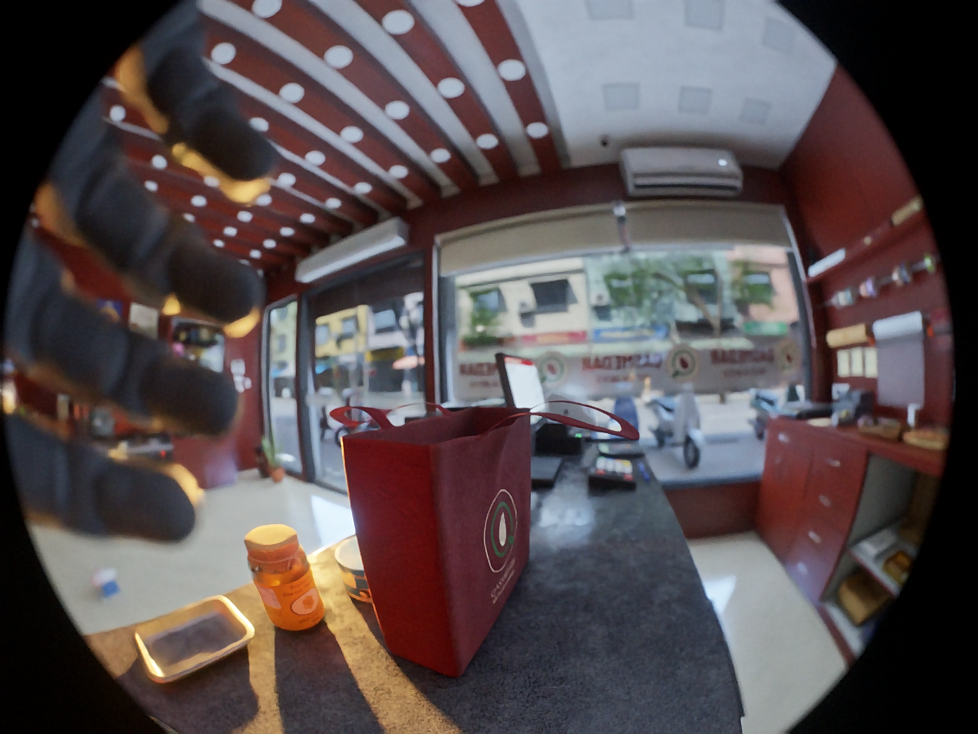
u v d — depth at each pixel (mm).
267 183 50
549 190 1893
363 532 210
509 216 2021
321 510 2312
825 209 712
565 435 1099
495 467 289
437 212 2278
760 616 548
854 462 418
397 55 878
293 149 1329
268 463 3003
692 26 360
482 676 181
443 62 896
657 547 374
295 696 112
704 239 1438
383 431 279
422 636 191
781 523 890
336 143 1521
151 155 671
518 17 655
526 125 1408
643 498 581
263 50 519
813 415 884
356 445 211
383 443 204
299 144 1302
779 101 485
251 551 206
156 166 791
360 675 166
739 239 1319
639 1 348
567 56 820
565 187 1844
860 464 376
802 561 580
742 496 1312
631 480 664
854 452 429
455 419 404
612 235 1707
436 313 2303
